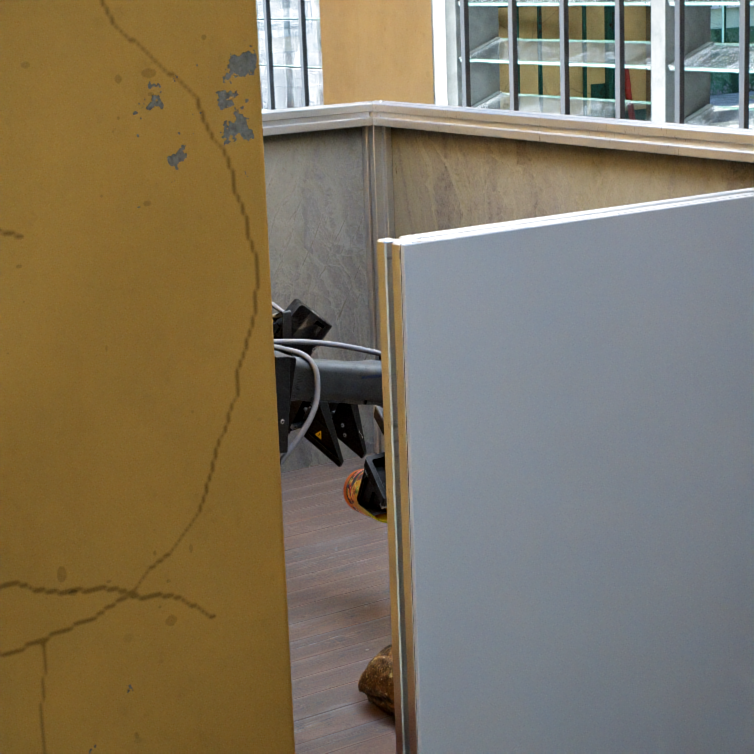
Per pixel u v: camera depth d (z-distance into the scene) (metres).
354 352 3.348
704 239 1.824
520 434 1.733
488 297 1.683
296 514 3.050
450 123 3.050
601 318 1.765
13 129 1.373
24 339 1.407
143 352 1.469
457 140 3.096
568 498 1.781
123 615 1.500
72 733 1.492
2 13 1.353
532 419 1.738
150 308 1.466
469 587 1.730
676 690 1.914
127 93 1.422
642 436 1.823
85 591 1.476
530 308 1.713
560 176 2.877
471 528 1.719
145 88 1.430
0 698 1.448
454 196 3.130
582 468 1.785
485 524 1.728
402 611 1.729
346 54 3.717
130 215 1.442
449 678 1.736
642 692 1.886
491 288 1.683
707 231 1.824
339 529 2.960
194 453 1.513
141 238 1.451
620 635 1.854
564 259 1.726
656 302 1.802
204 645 1.551
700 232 1.819
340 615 2.571
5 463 1.416
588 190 2.824
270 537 1.571
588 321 1.756
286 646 1.602
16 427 1.416
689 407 1.853
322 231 3.264
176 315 1.481
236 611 1.564
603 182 2.791
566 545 1.791
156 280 1.465
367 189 3.287
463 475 1.702
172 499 1.508
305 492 3.174
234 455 1.536
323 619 2.558
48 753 1.482
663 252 1.796
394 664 1.748
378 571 2.750
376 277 3.309
